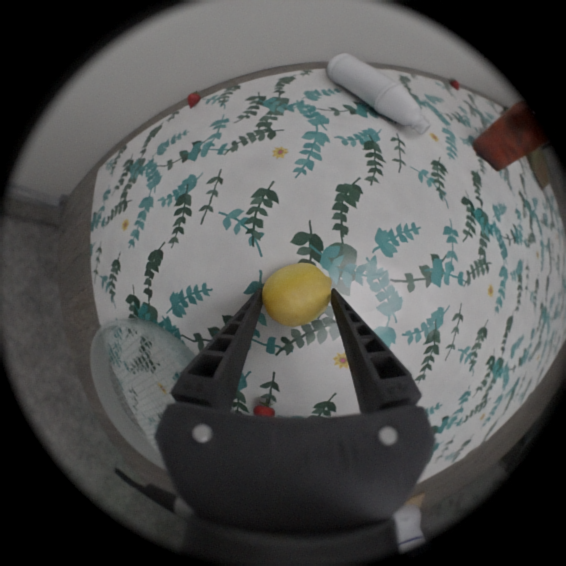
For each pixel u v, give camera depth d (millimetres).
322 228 213
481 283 191
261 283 216
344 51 188
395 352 203
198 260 223
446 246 199
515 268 183
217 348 101
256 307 154
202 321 221
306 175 215
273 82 224
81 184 262
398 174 206
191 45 121
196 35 104
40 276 331
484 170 191
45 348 292
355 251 209
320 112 216
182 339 223
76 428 271
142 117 229
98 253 242
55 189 212
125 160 244
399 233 206
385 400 57
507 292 184
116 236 238
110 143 237
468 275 195
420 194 204
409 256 204
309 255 213
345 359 207
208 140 228
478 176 192
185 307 224
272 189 218
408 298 203
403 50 153
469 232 195
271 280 166
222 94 229
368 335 101
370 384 71
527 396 158
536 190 167
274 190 218
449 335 196
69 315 254
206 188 225
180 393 61
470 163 194
